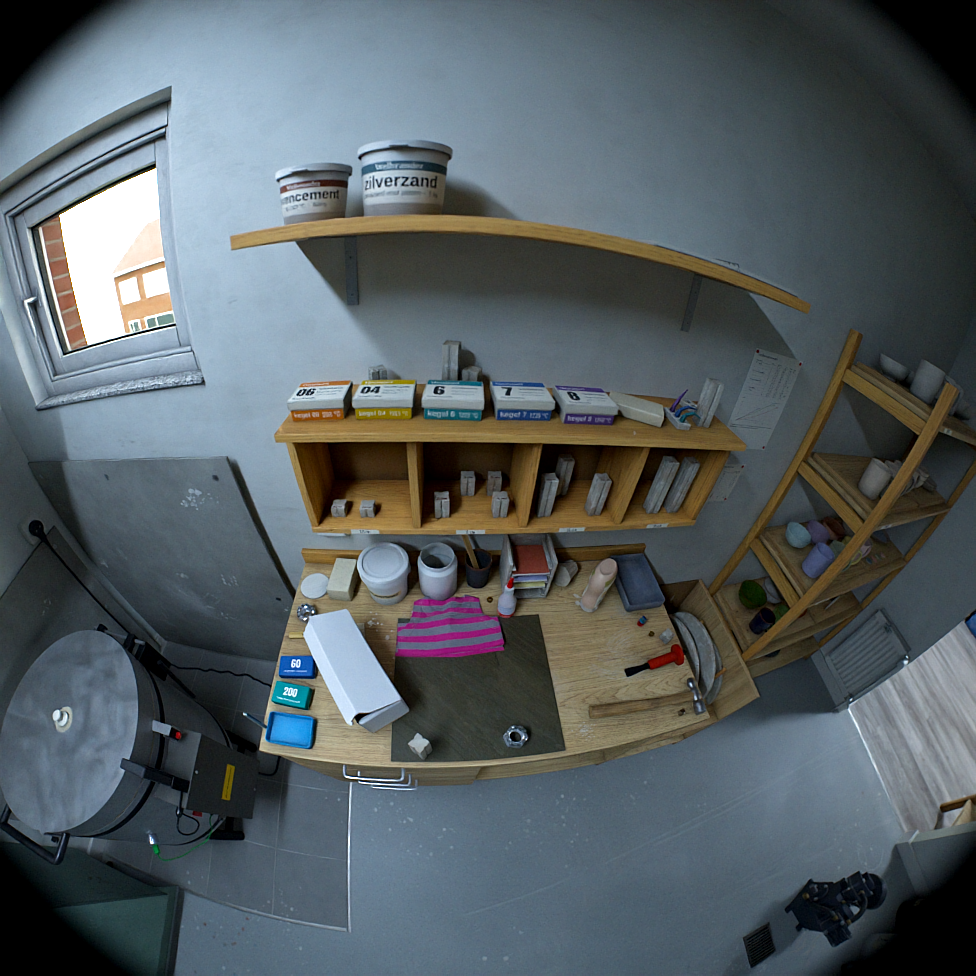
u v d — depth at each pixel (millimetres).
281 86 308
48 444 614
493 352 676
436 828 969
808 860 606
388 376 686
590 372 718
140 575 978
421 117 394
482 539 1002
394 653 797
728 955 386
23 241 311
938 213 357
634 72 337
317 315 591
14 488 559
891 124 255
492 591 974
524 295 611
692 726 1007
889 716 1042
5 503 516
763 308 629
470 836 952
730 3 196
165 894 380
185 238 439
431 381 618
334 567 928
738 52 267
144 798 403
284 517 890
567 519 772
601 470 843
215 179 387
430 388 593
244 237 319
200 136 324
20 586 534
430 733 646
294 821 883
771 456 916
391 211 377
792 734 1167
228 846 702
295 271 532
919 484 735
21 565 564
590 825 986
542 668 791
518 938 595
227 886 561
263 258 505
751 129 376
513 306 622
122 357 612
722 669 975
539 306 625
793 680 1426
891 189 369
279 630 1214
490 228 359
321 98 341
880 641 1018
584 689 750
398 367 676
